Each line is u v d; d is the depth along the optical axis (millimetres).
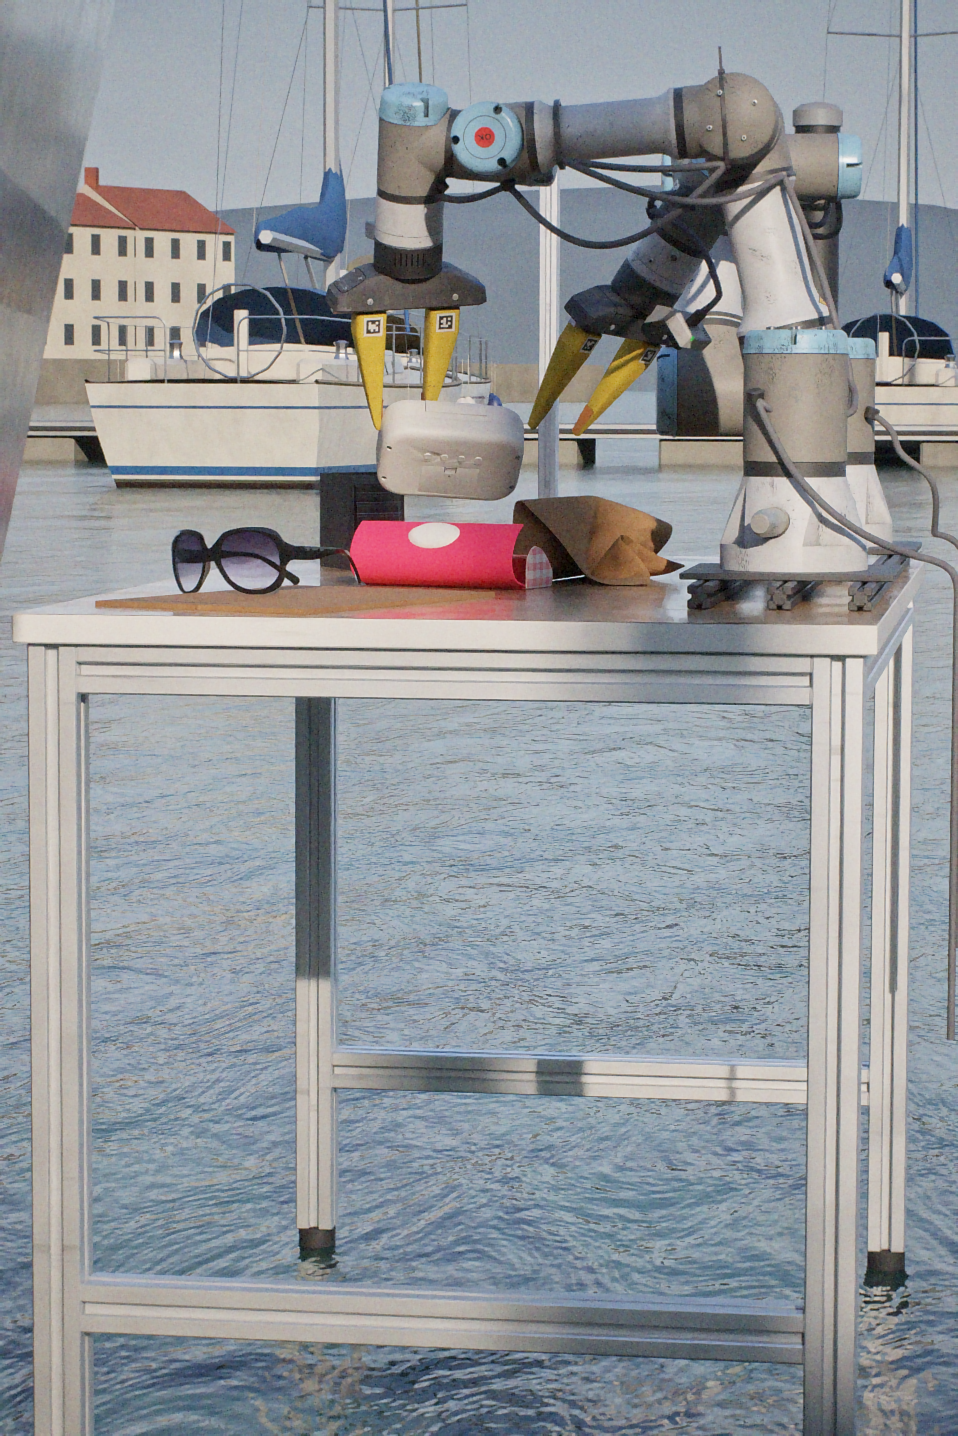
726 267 3641
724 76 3111
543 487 3903
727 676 2841
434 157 3254
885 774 3873
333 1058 3995
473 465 3395
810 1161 2856
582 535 3374
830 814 2838
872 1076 3904
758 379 3098
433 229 3297
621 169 3126
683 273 3427
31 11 889
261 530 3098
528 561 3274
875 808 3878
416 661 2869
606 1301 2918
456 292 3340
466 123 3125
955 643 3115
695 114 3114
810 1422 2875
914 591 3586
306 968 3990
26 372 1145
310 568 3646
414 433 3363
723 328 3602
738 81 3107
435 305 3339
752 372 3104
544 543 3403
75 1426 2970
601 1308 2893
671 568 3433
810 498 3087
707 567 3157
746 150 3113
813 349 3081
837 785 2836
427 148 3251
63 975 2937
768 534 3057
